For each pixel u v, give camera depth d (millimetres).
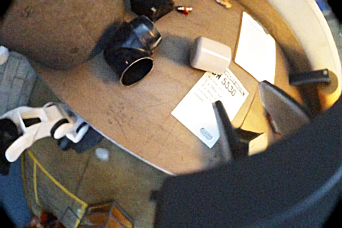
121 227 906
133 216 1179
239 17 324
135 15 269
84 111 260
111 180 1130
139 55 194
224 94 313
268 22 310
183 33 292
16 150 156
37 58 129
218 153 320
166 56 288
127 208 1165
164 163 296
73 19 112
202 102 303
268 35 347
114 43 189
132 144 282
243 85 326
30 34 62
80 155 1067
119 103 274
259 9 285
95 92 263
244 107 329
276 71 358
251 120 336
